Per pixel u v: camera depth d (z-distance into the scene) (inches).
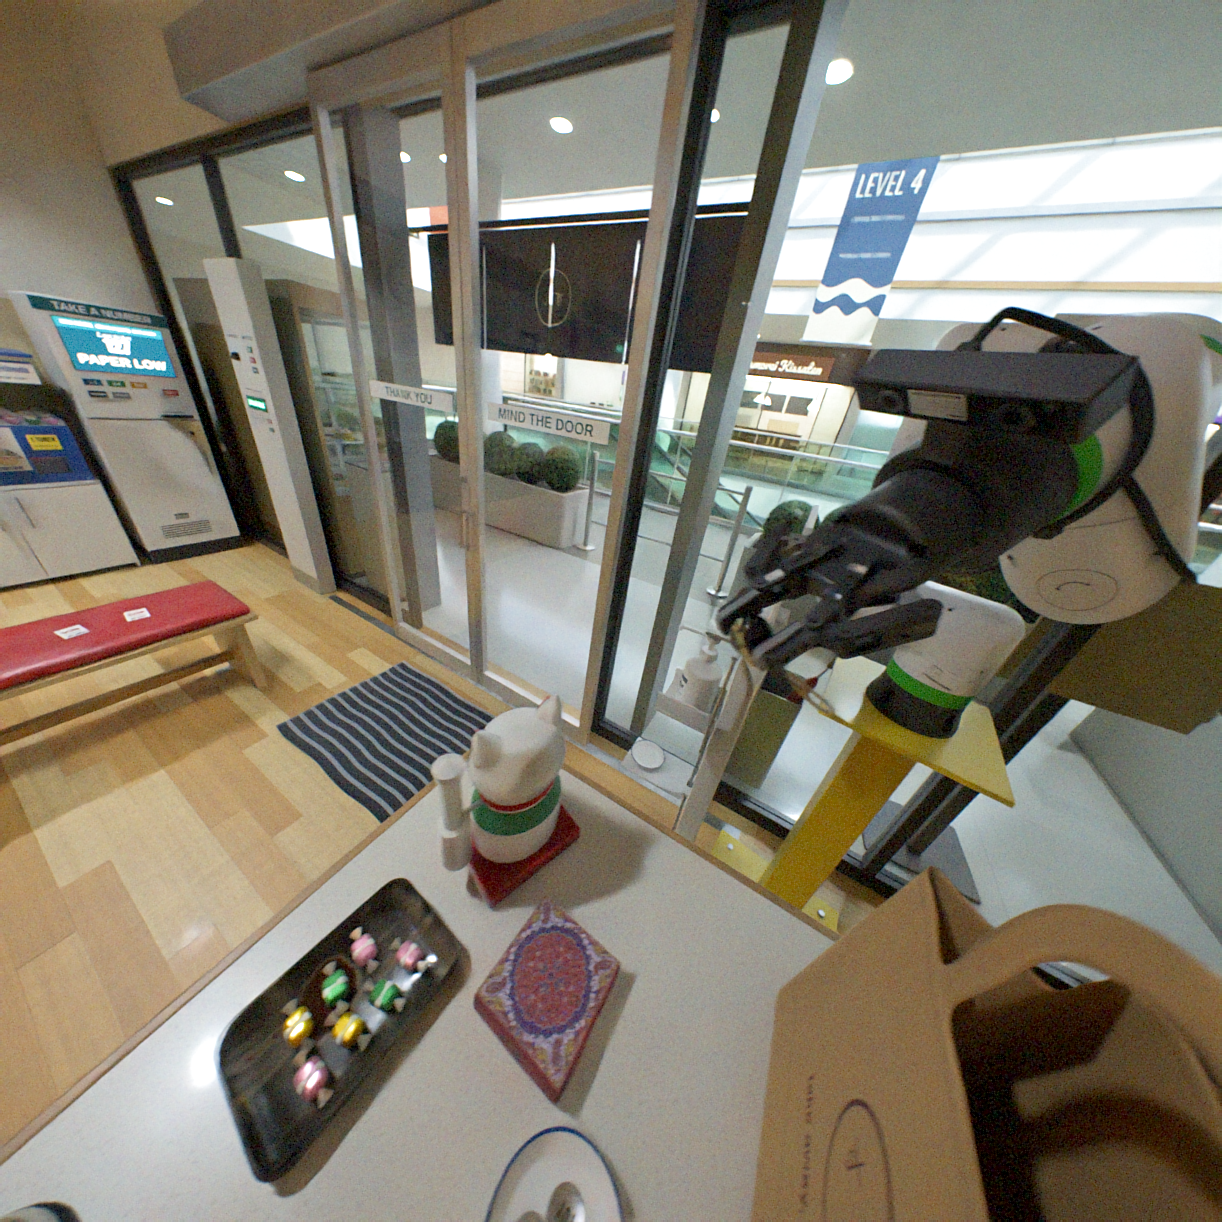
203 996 12.26
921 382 8.93
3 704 61.36
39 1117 10.05
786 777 68.83
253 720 64.83
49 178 81.59
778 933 15.81
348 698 71.14
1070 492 9.46
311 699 70.31
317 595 100.71
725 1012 13.52
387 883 14.97
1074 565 11.94
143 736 59.68
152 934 40.31
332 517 100.84
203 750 58.94
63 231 84.92
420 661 83.30
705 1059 12.48
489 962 13.86
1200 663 35.68
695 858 18.02
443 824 14.11
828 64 36.55
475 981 13.38
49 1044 33.41
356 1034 11.64
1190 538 10.95
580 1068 11.97
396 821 17.73
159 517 101.04
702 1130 11.24
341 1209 9.49
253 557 114.11
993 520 9.69
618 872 17.05
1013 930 6.48
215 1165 9.78
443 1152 10.37
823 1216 7.95
